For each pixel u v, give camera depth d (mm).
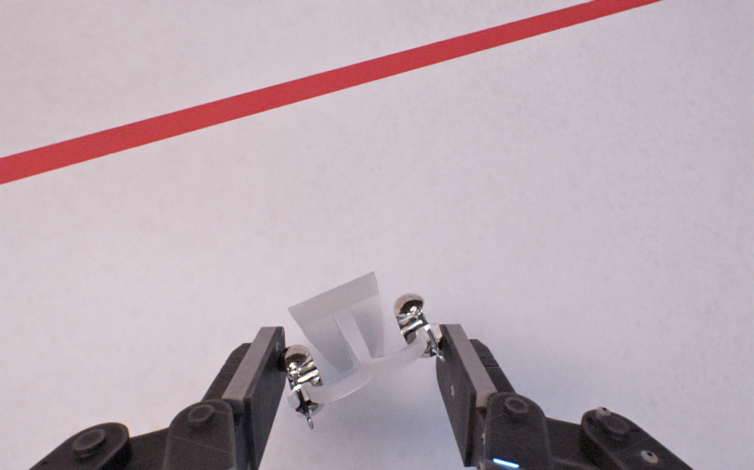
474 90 207
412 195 192
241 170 180
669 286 209
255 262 175
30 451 151
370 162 191
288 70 191
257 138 183
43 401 154
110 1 181
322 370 173
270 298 174
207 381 165
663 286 209
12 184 163
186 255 171
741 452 202
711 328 210
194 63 184
